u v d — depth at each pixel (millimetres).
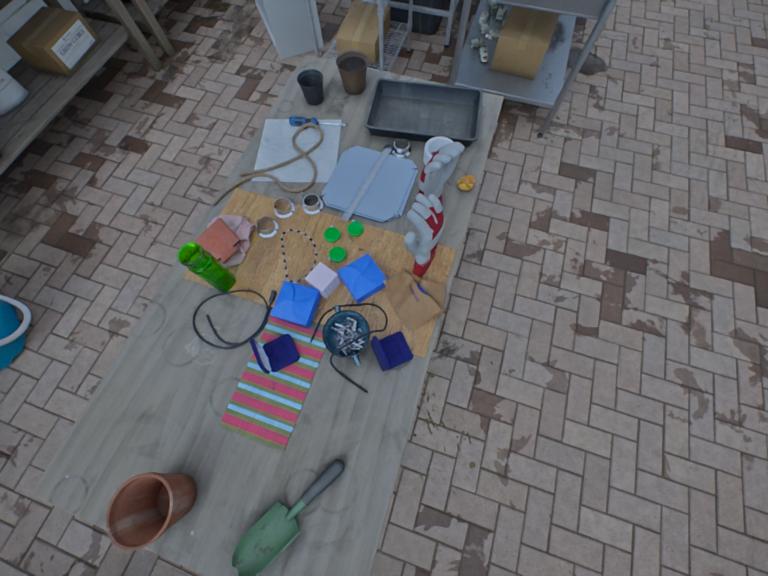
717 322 1671
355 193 1027
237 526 719
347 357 804
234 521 723
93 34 2138
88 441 789
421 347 853
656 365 1600
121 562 1356
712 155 2060
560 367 1605
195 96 2347
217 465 764
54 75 2081
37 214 2000
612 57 2409
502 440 1494
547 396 1558
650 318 1686
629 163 2051
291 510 710
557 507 1395
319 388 823
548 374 1595
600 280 1770
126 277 1833
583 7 1510
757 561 1315
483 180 2030
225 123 2246
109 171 2113
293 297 844
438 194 955
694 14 2567
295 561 694
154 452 777
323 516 723
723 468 1435
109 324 1734
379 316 886
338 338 847
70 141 2215
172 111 2297
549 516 1384
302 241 976
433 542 1358
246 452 773
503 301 1737
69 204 2025
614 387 1567
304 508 729
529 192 1987
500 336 1667
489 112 1153
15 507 1436
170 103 2328
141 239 1922
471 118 1141
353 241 973
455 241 967
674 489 1410
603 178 2014
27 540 1390
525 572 1316
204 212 1983
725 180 1990
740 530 1352
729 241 1841
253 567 674
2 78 1879
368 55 2104
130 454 776
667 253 1820
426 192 891
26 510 1432
